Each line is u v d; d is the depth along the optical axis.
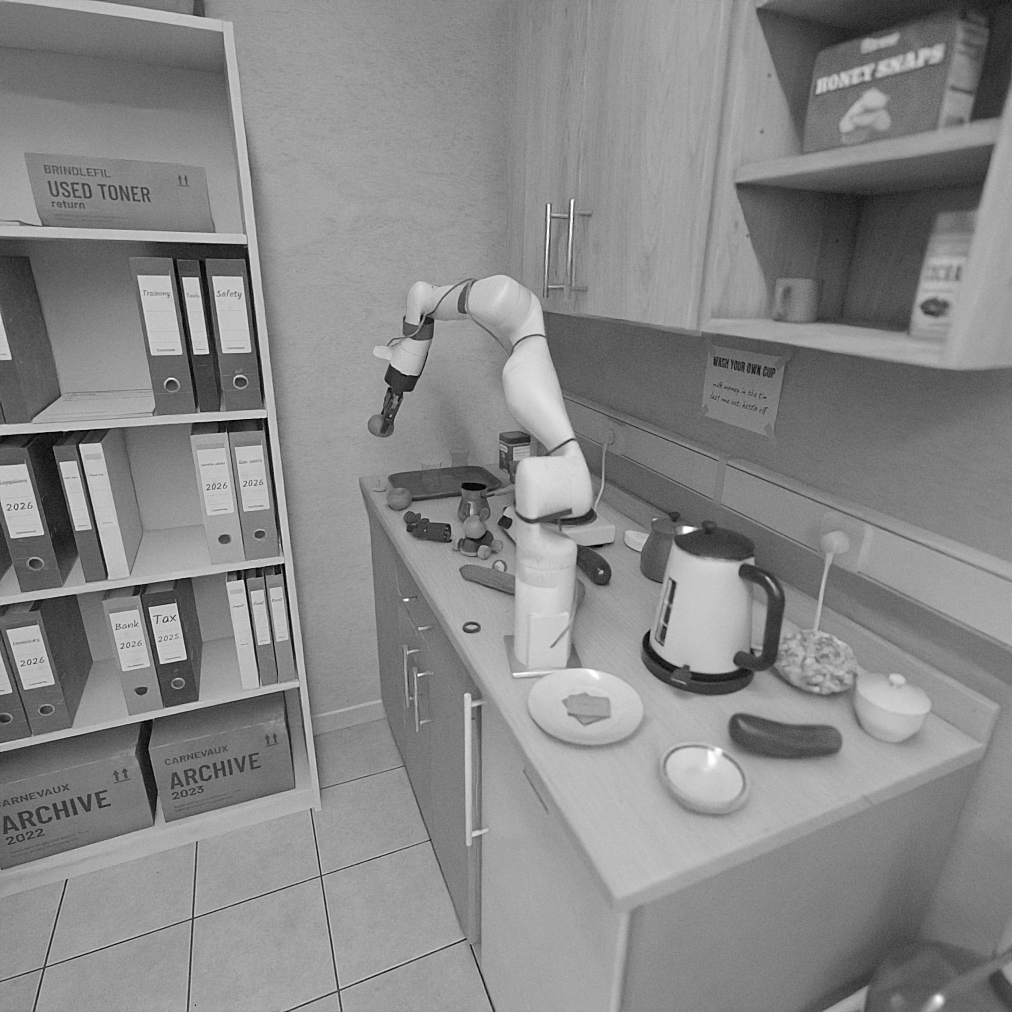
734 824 0.725
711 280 0.880
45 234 1.161
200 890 1.585
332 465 1.847
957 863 0.943
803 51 0.816
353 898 1.574
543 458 0.918
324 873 1.638
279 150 1.539
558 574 0.937
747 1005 0.838
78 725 1.488
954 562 0.854
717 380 1.296
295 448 1.789
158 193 1.257
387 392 1.496
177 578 1.457
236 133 1.221
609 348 1.665
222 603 1.817
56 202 1.192
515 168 1.367
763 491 1.164
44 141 1.339
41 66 1.299
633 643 1.076
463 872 1.342
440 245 1.765
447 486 1.809
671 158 0.896
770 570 1.226
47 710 1.474
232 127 1.333
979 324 0.581
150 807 1.641
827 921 0.850
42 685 1.423
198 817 1.688
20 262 1.312
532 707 0.891
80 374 1.500
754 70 0.798
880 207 0.913
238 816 1.746
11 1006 1.325
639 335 1.533
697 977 0.759
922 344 0.625
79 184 1.199
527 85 1.271
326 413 1.792
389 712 2.029
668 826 0.721
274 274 1.624
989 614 0.820
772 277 0.915
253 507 1.479
